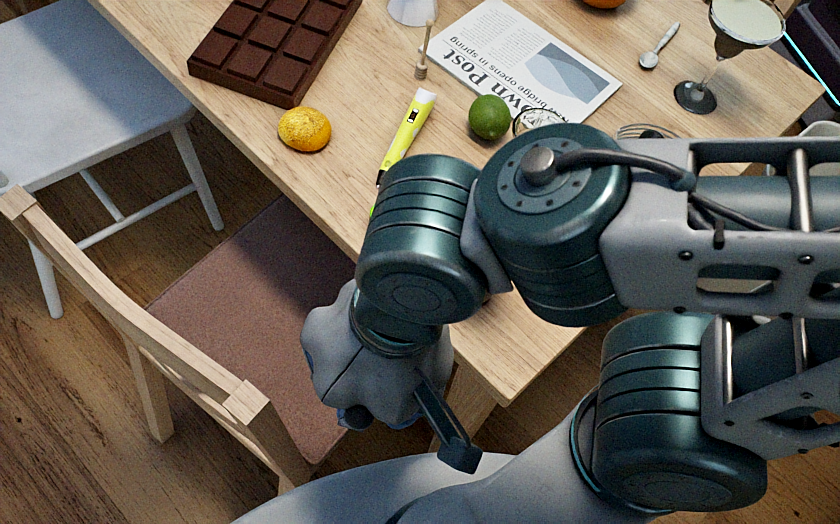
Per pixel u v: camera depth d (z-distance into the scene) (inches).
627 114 45.56
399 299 14.57
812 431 16.23
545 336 36.84
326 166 40.35
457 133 42.87
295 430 44.61
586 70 46.59
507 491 21.56
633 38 49.27
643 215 11.90
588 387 68.37
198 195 73.21
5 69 55.34
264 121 41.36
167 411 57.11
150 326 29.62
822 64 84.20
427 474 24.63
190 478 59.40
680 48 49.41
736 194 12.11
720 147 12.56
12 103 53.84
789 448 16.71
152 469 59.35
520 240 12.18
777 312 12.59
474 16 47.73
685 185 11.91
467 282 13.71
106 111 54.64
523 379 35.48
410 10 46.18
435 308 14.66
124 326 31.31
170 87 56.64
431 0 46.33
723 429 16.58
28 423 59.86
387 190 14.69
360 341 17.77
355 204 39.33
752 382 16.18
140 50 43.98
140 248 69.33
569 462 22.26
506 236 12.33
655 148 12.62
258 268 49.77
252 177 75.20
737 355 16.68
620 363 19.43
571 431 22.26
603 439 18.81
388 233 13.82
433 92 44.26
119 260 68.40
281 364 46.51
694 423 17.45
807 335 14.88
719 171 44.18
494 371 35.48
